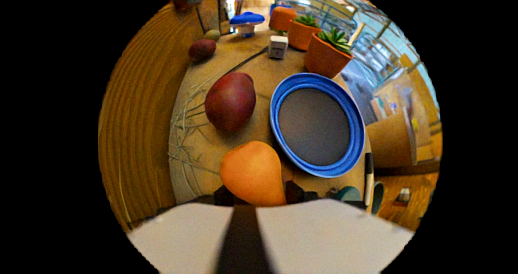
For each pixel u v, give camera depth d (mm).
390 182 468
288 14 121
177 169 128
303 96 166
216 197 70
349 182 143
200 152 139
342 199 92
